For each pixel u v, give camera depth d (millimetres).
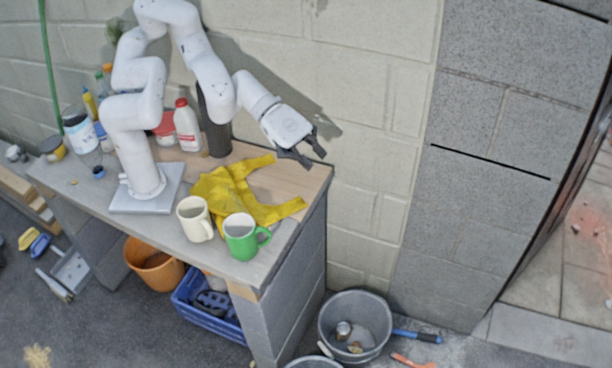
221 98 946
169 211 1112
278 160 1258
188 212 1056
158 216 1118
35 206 1975
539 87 782
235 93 982
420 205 1194
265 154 1282
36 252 1923
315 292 1563
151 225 1095
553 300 1587
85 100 1435
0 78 2016
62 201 1393
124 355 1551
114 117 961
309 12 947
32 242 2004
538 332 1486
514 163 942
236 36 1094
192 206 1052
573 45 678
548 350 1414
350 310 1567
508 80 813
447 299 1435
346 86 1040
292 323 1388
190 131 1252
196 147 1299
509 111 861
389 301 1615
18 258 1939
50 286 1748
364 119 1084
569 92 748
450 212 1157
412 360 1488
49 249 1983
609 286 1575
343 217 1395
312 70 1054
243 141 1370
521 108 840
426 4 795
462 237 1194
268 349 1256
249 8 1009
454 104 925
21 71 1814
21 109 2120
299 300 1383
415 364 1454
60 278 1839
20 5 1443
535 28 704
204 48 1029
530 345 1449
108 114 959
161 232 1075
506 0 699
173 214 1121
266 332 1151
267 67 1114
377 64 954
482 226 1127
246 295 1017
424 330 1579
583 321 1476
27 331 1611
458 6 762
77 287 1799
